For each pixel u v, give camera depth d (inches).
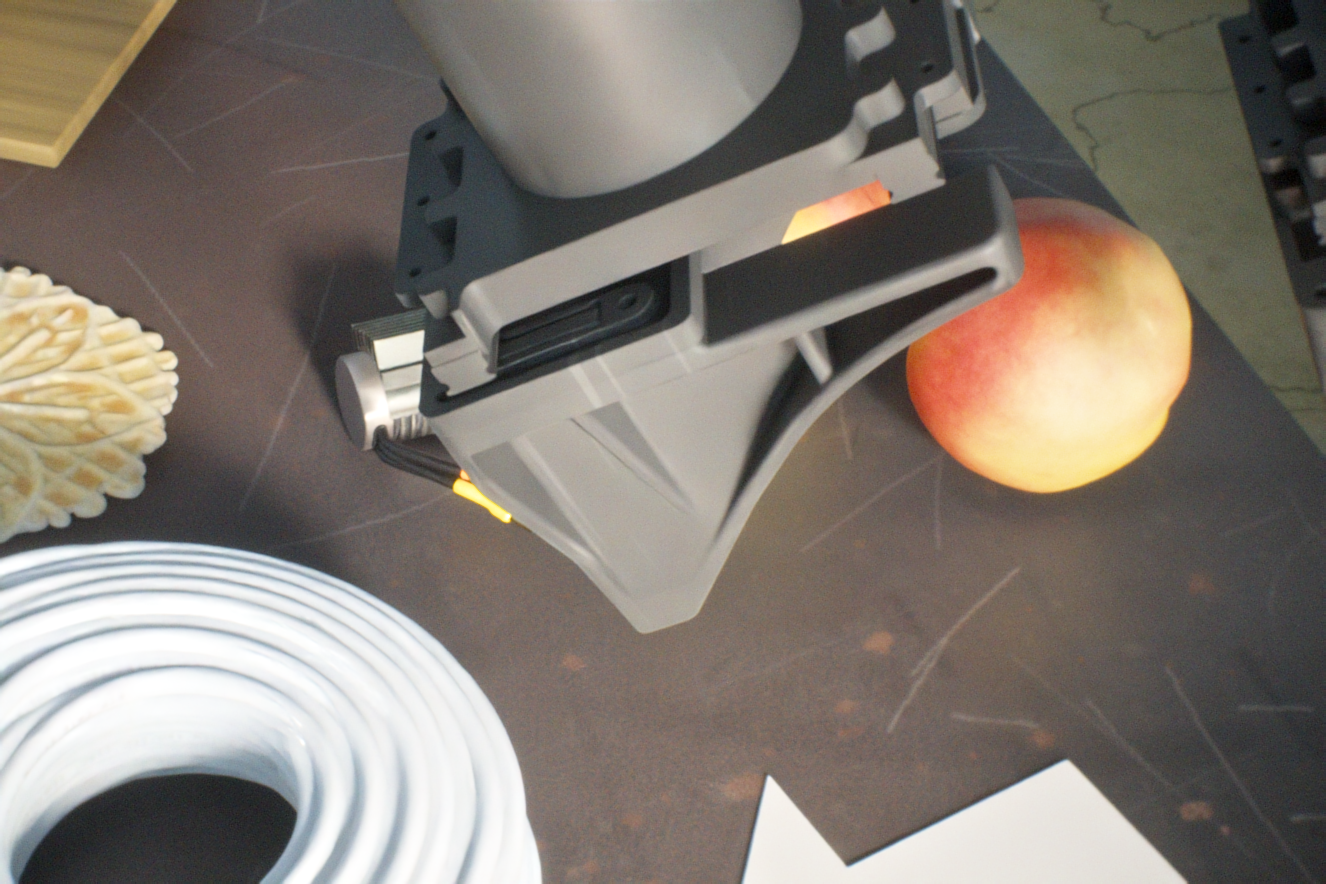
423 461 26.18
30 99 31.46
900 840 23.09
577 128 14.65
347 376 26.60
